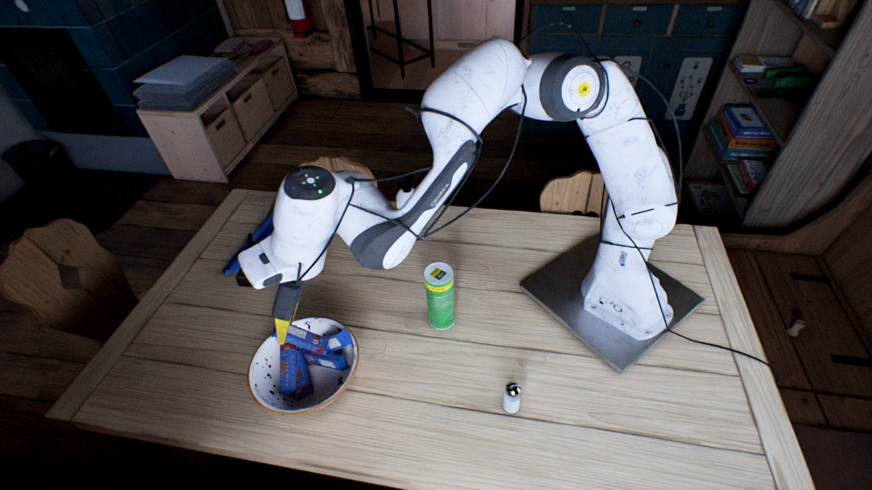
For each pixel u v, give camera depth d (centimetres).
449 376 103.2
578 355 105.6
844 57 135.3
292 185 61.8
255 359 98.4
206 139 271.7
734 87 218.0
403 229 66.9
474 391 100.2
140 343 114.3
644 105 283.5
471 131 69.6
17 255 125.6
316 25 332.8
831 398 125.5
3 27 244.9
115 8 248.4
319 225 64.4
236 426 97.3
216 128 280.7
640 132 81.3
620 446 90.2
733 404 95.2
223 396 102.5
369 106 361.4
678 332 108.5
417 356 107.4
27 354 205.6
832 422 120.8
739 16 242.7
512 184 278.1
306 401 100.4
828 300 149.0
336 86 365.7
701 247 128.2
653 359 103.7
